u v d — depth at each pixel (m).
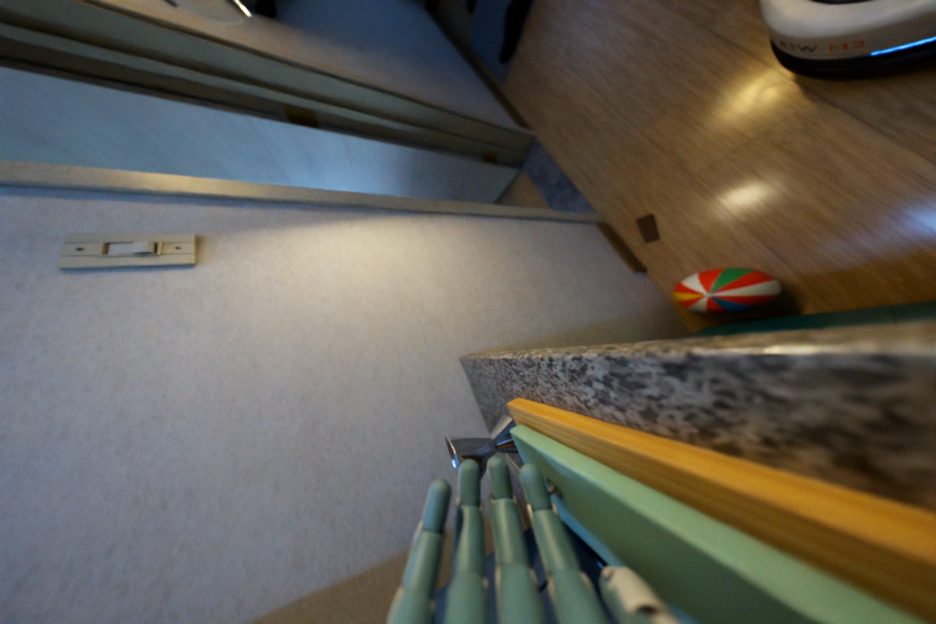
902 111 0.338
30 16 0.409
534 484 0.104
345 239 0.370
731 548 0.054
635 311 0.587
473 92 0.952
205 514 0.189
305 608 0.185
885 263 0.379
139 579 0.165
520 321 0.424
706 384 0.068
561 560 0.079
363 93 0.648
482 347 0.366
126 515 0.176
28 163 0.253
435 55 1.005
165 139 0.631
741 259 0.524
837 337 0.051
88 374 0.203
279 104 0.625
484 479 0.277
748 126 0.465
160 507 0.183
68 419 0.187
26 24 0.416
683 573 0.062
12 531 0.157
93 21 0.430
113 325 0.224
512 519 0.095
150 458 0.193
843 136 0.382
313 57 0.612
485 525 0.255
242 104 0.606
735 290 0.454
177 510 0.185
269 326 0.272
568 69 0.758
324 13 0.782
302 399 0.250
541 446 0.123
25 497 0.164
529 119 0.960
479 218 0.534
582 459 0.102
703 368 0.068
